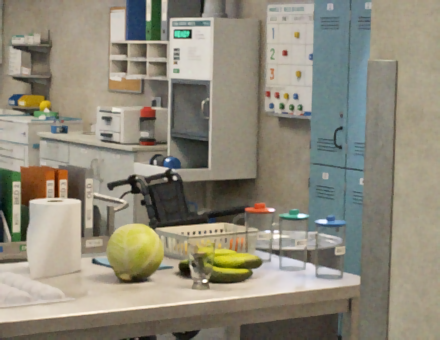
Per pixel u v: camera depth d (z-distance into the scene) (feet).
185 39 25.228
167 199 20.578
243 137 24.981
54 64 32.848
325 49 20.866
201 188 26.833
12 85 35.141
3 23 35.532
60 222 11.954
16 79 33.777
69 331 10.414
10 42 35.114
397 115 3.858
